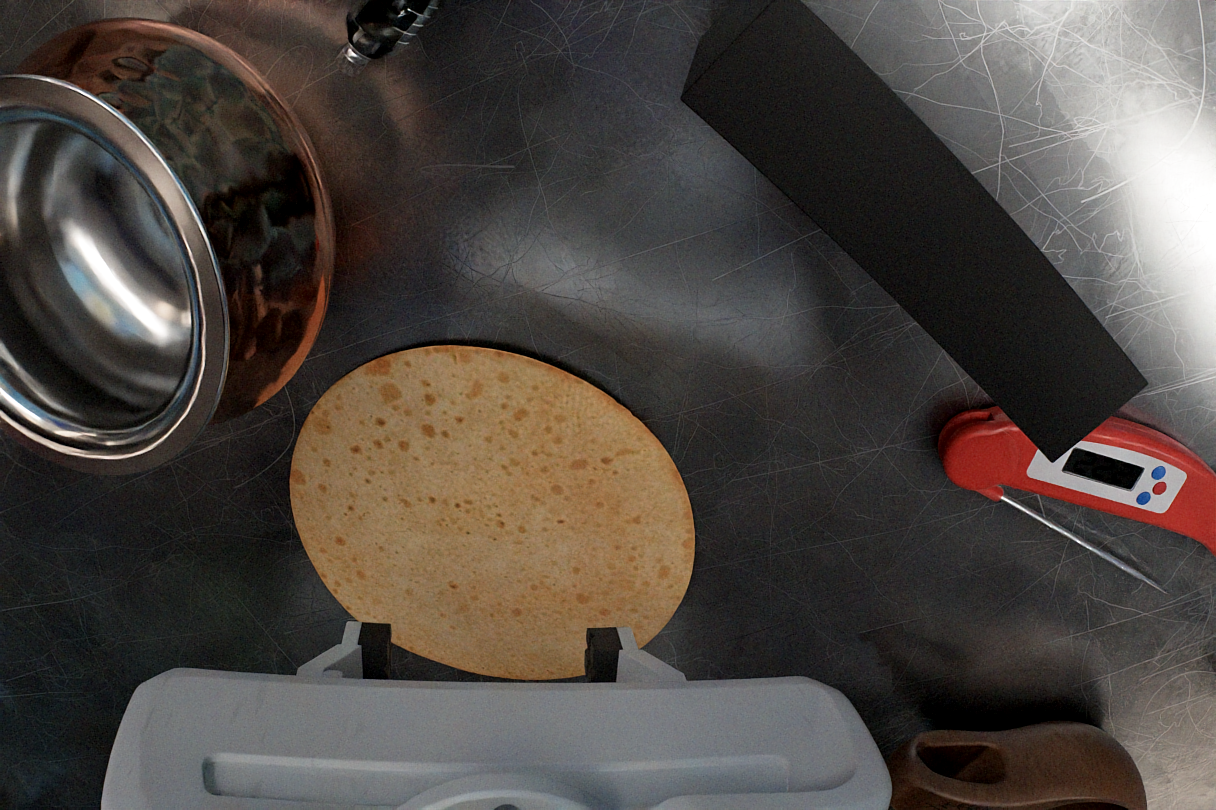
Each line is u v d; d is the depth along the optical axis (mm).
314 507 377
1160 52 251
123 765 176
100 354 312
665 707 231
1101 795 344
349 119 293
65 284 307
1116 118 264
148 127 220
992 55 261
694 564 372
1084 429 189
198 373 235
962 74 265
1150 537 344
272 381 283
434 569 385
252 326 256
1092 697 392
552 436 344
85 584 429
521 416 341
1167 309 294
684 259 307
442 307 326
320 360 342
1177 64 252
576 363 331
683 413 337
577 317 322
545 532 369
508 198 303
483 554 378
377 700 219
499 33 275
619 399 337
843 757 207
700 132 285
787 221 297
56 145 284
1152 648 374
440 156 297
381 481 366
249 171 239
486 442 349
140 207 312
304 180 253
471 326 328
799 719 230
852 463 340
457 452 354
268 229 247
